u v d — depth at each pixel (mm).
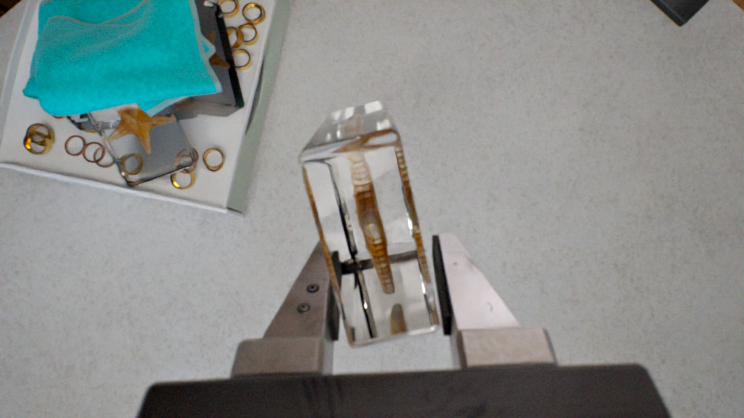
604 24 570
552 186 547
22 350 527
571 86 561
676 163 550
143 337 528
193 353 526
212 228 542
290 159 551
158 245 540
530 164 550
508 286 534
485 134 554
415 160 551
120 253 539
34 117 476
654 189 546
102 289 534
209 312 531
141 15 468
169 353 526
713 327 528
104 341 528
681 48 566
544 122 556
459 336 116
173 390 99
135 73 396
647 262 537
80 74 390
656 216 543
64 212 545
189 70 413
